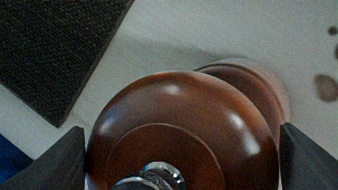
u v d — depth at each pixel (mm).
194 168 111
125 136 115
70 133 118
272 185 114
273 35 202
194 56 214
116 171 118
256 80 171
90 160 124
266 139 115
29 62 241
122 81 228
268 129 119
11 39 241
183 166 112
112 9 221
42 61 238
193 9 211
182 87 115
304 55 199
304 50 199
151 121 113
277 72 204
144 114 114
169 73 121
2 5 240
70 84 235
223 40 209
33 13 235
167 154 112
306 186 102
